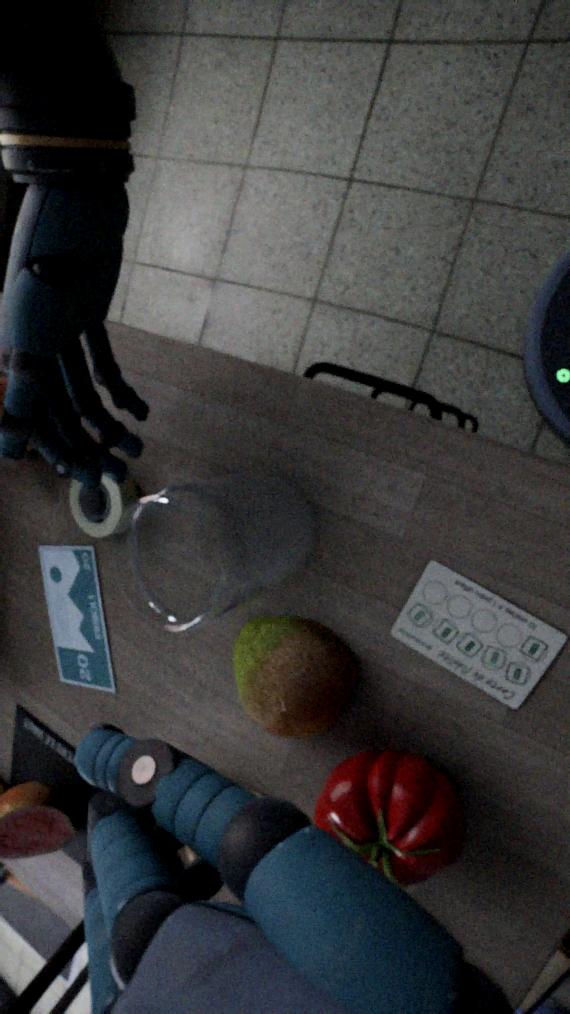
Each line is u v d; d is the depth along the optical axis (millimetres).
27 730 502
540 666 284
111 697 439
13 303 232
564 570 272
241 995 75
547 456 1071
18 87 185
